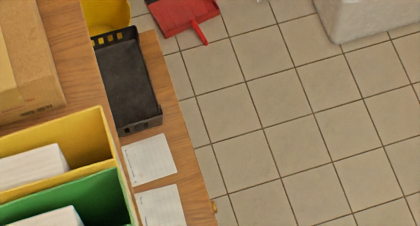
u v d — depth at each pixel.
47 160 0.935
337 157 2.741
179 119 1.808
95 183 0.941
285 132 2.781
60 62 1.332
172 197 1.730
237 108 2.822
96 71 1.325
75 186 0.926
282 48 2.920
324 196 2.683
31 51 1.204
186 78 2.873
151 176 1.751
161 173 1.753
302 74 2.875
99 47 1.874
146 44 1.889
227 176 2.717
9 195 0.920
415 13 2.872
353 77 2.870
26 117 1.286
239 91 2.849
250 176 2.716
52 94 1.244
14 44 1.210
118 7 2.806
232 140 2.771
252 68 2.887
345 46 2.921
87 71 1.325
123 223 1.137
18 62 1.197
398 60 2.895
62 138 0.996
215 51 2.917
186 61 2.901
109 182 0.955
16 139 0.950
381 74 2.872
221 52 2.915
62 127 0.966
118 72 1.854
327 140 2.768
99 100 1.303
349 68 2.885
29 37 1.215
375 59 2.897
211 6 2.993
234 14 2.981
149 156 1.770
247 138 2.774
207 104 2.829
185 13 2.980
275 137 2.774
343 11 2.688
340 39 2.880
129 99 1.825
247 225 2.645
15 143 0.959
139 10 2.993
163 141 1.784
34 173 0.928
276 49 2.918
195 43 2.932
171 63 2.898
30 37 1.215
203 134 2.782
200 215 1.714
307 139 2.770
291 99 2.834
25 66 1.194
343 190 2.694
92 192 0.966
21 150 0.984
